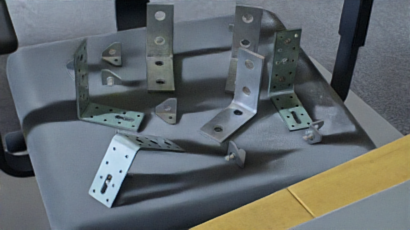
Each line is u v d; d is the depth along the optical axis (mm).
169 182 1096
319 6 2281
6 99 1892
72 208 1050
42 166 1121
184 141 1161
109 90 1241
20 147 1250
